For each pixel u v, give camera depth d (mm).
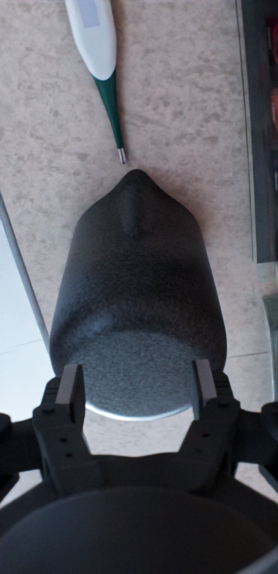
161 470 180
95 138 350
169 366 305
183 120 342
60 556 110
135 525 116
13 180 367
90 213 369
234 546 116
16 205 378
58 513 124
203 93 332
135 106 337
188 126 345
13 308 546
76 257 335
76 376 245
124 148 354
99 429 518
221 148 353
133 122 343
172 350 298
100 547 110
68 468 168
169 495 126
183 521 118
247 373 474
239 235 392
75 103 336
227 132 347
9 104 335
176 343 295
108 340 294
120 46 315
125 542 111
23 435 210
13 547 122
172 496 126
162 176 366
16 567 113
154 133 348
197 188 371
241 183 368
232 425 201
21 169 362
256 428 207
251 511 158
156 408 325
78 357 301
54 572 106
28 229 389
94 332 292
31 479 2032
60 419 210
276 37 277
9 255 509
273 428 200
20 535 124
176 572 103
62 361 306
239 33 304
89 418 508
